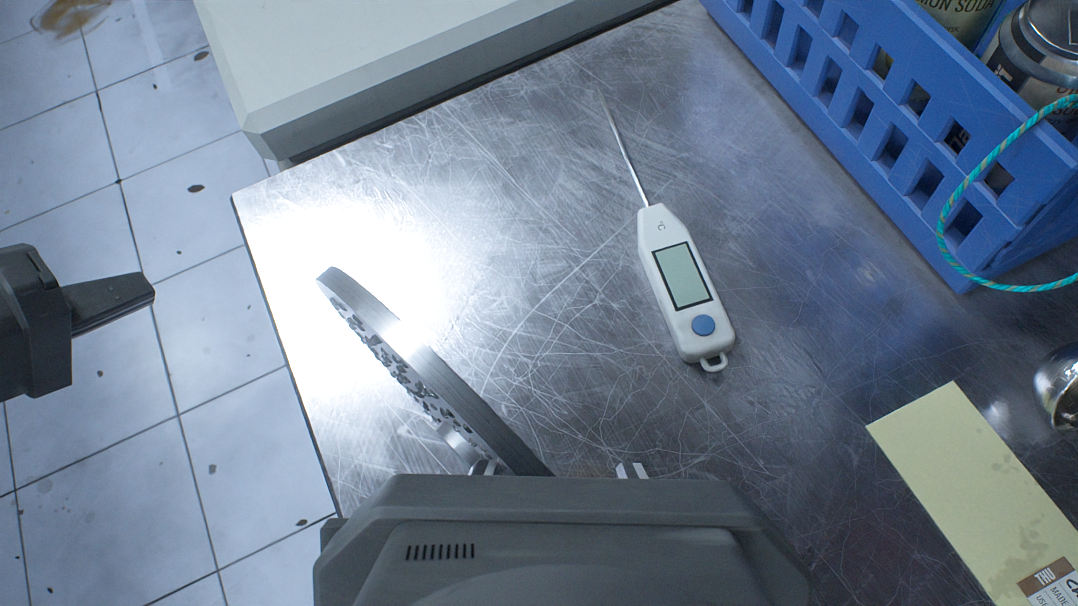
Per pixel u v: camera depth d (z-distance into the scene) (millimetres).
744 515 163
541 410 419
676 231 443
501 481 180
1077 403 389
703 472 394
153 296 477
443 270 468
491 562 143
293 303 468
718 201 471
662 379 420
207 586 1235
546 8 580
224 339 1449
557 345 437
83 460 1362
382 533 162
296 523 1268
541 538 154
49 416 1410
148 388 1416
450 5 577
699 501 170
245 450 1339
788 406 406
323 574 164
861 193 463
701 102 509
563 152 501
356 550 163
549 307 449
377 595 129
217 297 1496
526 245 470
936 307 423
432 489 174
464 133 517
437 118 526
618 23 645
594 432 410
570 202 482
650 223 447
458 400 209
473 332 446
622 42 542
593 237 468
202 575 1244
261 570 1238
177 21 1888
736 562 145
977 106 341
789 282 440
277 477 1310
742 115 500
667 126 502
